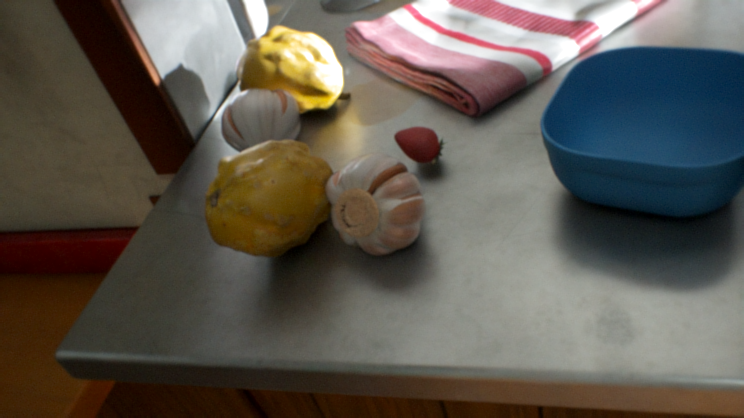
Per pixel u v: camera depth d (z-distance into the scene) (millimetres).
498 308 294
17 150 538
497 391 276
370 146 419
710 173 267
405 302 311
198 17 497
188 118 479
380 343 296
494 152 382
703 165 265
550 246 314
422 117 429
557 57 424
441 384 281
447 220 347
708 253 288
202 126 497
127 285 374
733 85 327
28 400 510
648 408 261
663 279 283
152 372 332
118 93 462
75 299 592
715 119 337
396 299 314
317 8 620
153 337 336
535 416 654
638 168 278
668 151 336
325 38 563
